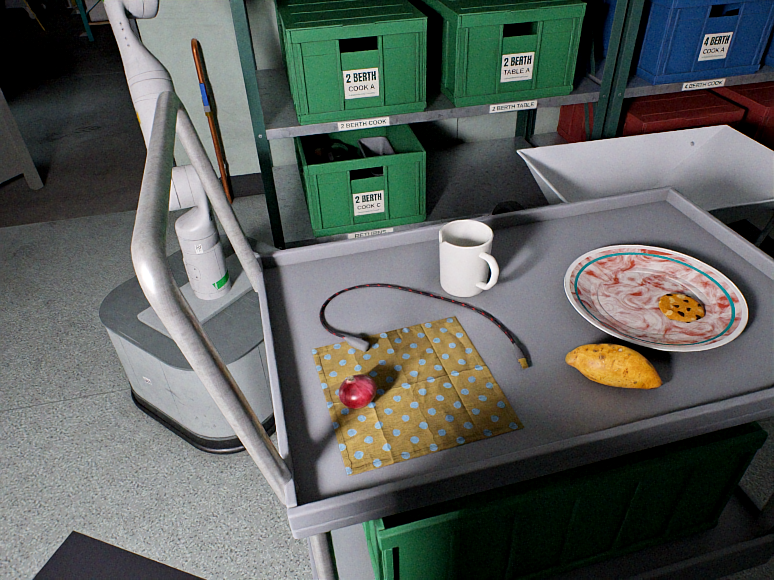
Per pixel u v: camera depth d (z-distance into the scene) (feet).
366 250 3.316
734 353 2.577
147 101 3.992
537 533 2.852
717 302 2.807
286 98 6.363
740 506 3.481
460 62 5.702
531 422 2.307
